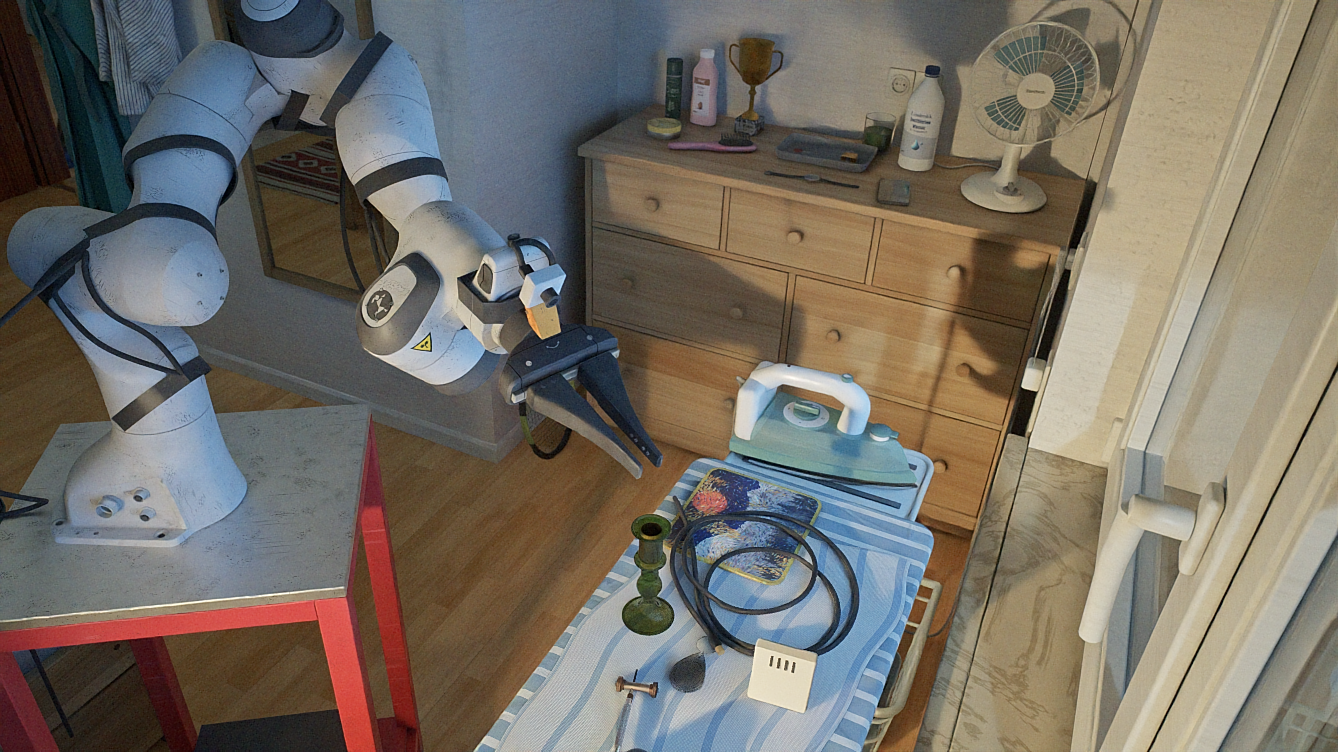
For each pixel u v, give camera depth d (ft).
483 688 6.940
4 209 13.723
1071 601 4.038
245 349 10.126
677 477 9.092
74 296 3.367
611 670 3.519
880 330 7.782
